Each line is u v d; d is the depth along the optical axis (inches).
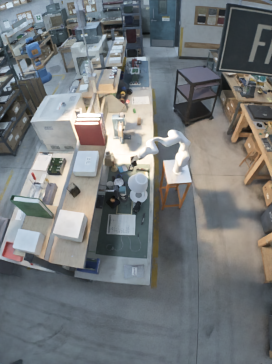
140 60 163.13
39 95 192.69
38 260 46.81
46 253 54.53
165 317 77.06
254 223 98.66
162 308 80.11
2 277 96.41
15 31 216.43
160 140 72.49
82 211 62.36
